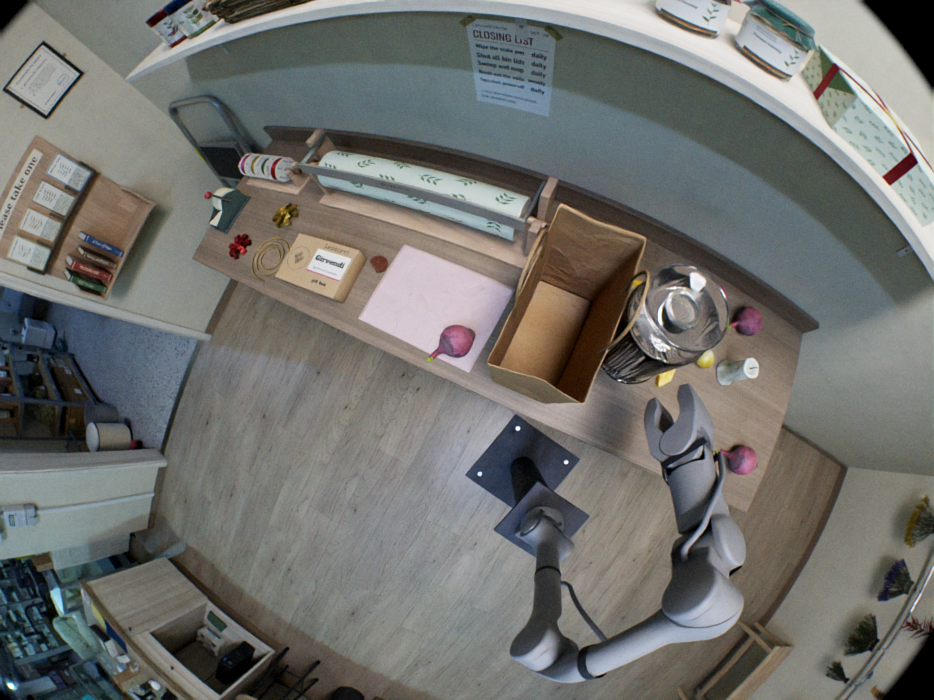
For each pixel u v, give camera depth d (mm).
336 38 448
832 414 829
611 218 717
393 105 649
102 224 924
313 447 1711
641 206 640
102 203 872
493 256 750
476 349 741
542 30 322
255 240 887
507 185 787
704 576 206
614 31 162
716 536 241
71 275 798
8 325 1931
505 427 1568
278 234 874
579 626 1354
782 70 110
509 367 723
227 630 1505
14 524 600
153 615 1123
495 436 1581
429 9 203
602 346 430
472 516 1542
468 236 766
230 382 1852
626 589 1351
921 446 365
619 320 395
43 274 703
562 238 515
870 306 349
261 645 1458
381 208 813
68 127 505
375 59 499
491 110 565
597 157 567
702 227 580
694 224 588
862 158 102
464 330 688
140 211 1037
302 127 852
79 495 1148
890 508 576
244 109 807
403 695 1406
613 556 1398
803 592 922
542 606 400
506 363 726
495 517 1525
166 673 788
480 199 625
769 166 325
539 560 551
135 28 314
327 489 1668
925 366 246
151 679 723
